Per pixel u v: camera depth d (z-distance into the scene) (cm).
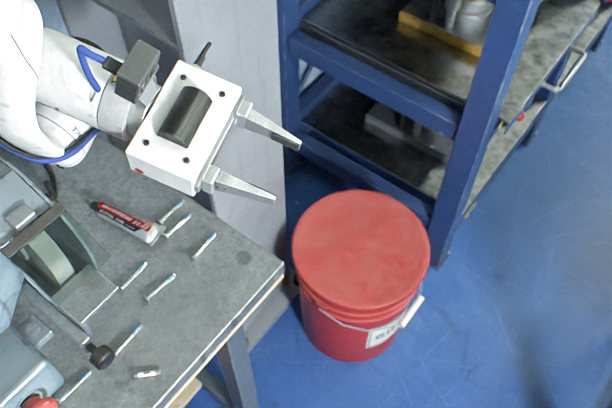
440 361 158.5
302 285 139.9
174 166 59.5
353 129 177.4
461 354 159.5
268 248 144.7
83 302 63.6
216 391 136.8
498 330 163.3
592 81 217.4
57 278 63.6
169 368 74.6
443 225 158.7
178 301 79.8
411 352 159.9
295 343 161.4
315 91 182.0
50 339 76.7
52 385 71.2
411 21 146.6
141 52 55.1
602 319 165.0
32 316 77.2
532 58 141.7
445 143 170.4
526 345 160.9
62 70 59.7
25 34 54.7
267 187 127.1
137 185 90.6
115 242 84.9
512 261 175.4
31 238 57.9
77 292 64.2
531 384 154.9
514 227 182.1
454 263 175.1
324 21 149.1
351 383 155.2
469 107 125.9
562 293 169.6
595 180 192.1
